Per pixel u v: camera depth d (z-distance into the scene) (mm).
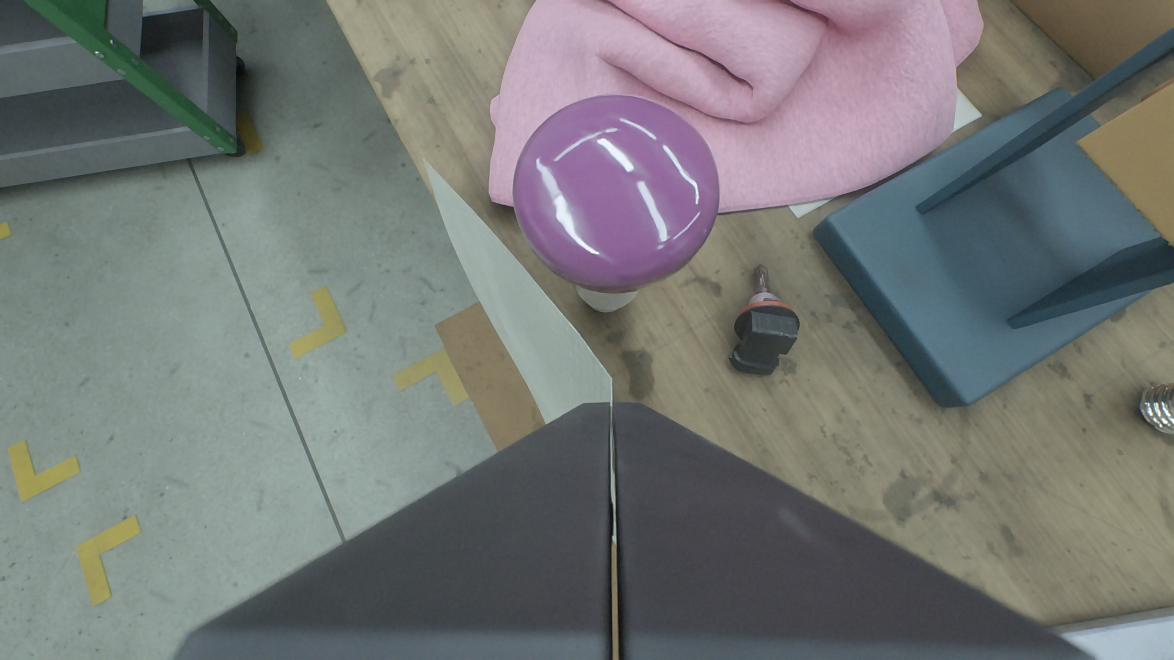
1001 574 238
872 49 276
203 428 1055
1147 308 268
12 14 934
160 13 1125
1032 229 257
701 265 279
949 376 241
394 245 1149
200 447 1046
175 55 1200
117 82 1184
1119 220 258
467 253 262
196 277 1139
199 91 1173
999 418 256
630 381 264
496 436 813
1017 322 242
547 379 210
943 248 256
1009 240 256
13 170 1077
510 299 213
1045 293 249
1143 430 253
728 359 266
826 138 288
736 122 294
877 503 247
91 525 1012
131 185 1200
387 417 1053
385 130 1224
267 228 1166
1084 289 220
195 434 1053
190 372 1085
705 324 271
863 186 281
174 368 1088
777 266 278
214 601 973
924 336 245
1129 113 156
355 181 1191
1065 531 242
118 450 1047
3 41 919
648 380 264
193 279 1138
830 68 295
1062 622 233
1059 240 256
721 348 268
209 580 982
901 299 250
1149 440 252
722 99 279
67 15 767
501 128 279
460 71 314
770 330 234
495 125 301
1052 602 235
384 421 1051
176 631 961
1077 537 242
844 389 261
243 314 1115
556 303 276
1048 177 264
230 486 1025
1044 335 244
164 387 1078
